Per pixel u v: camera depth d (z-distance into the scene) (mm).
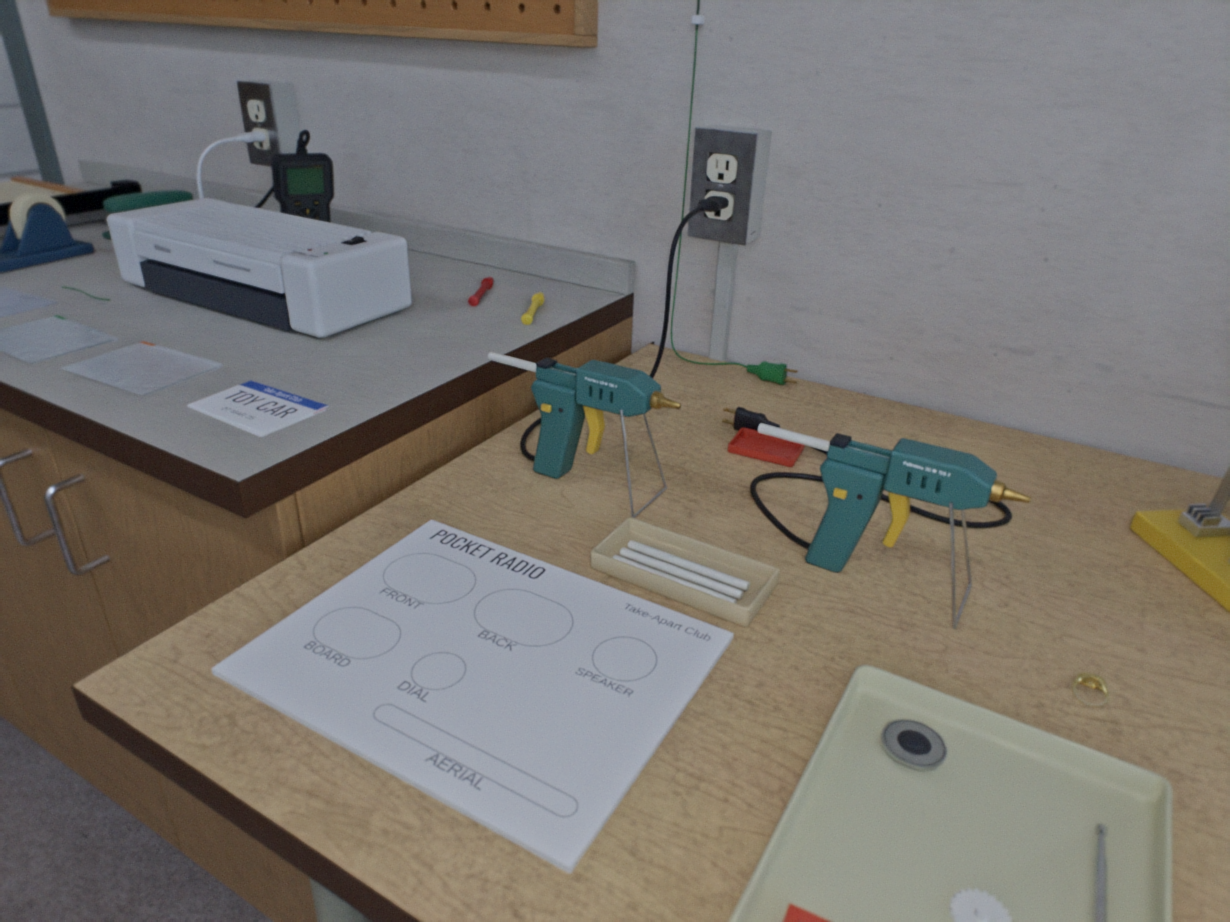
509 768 460
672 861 418
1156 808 447
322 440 678
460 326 930
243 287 906
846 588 623
